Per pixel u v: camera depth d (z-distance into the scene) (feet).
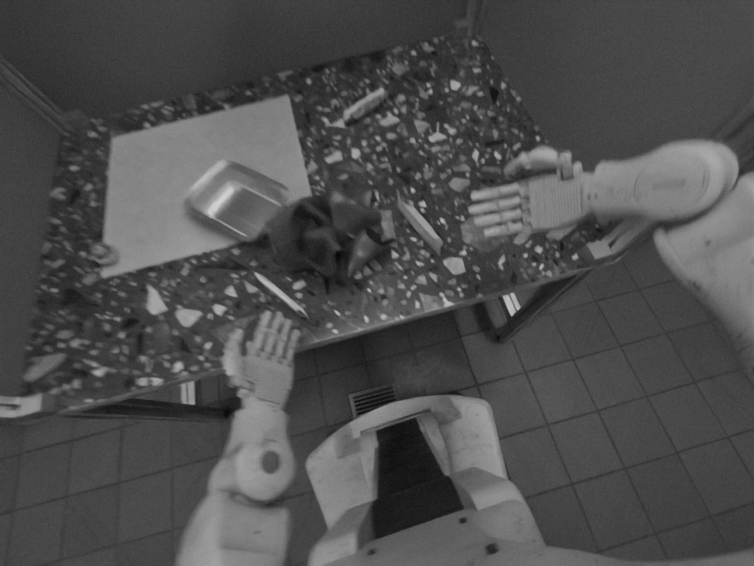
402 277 2.277
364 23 2.969
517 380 4.264
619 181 1.197
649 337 4.381
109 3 2.403
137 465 4.129
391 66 3.112
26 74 2.644
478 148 2.674
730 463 3.784
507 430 4.048
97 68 2.740
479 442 2.891
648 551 3.520
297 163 2.719
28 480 4.130
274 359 1.796
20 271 2.325
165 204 2.635
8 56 2.513
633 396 4.113
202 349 2.162
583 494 3.754
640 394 4.118
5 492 4.090
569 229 2.347
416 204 2.500
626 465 3.835
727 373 4.156
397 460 2.006
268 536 1.196
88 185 2.761
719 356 4.234
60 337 2.250
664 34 1.597
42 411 1.978
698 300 4.528
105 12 2.441
